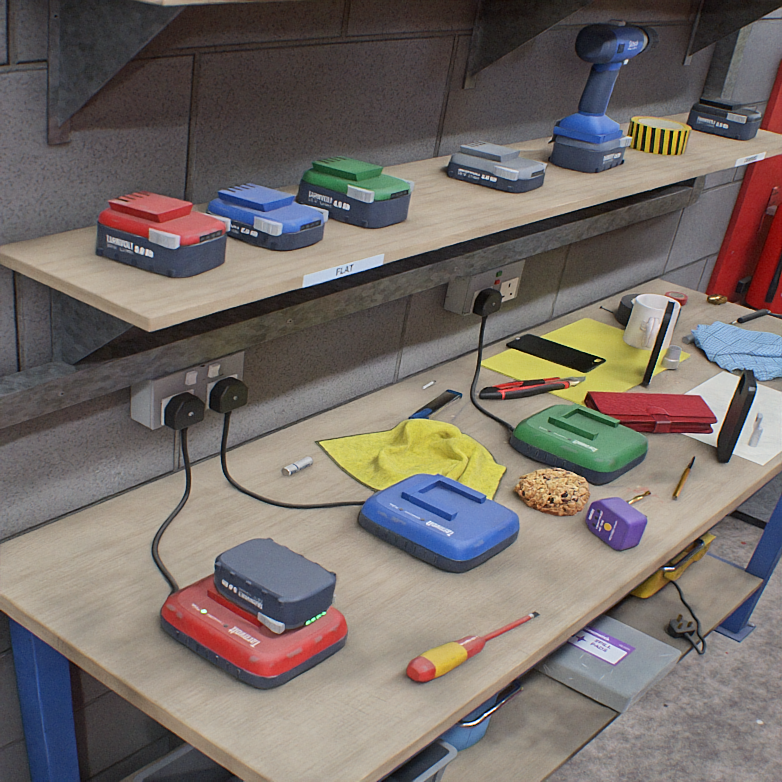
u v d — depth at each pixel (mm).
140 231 1057
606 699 2029
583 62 1759
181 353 1339
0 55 992
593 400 1783
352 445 1624
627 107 1945
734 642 2562
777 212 2656
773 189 2666
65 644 1182
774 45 2299
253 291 1067
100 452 1378
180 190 1255
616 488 1594
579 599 1344
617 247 2206
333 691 1152
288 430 1649
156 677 1142
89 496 1404
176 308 1004
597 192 1511
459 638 1254
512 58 1607
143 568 1309
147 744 1821
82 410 1317
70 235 1149
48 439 1298
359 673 1183
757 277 2748
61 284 1044
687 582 2434
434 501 1401
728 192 2511
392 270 1613
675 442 1741
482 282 1789
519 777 1854
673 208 2218
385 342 1744
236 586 1148
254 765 1044
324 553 1377
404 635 1249
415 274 1635
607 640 2136
